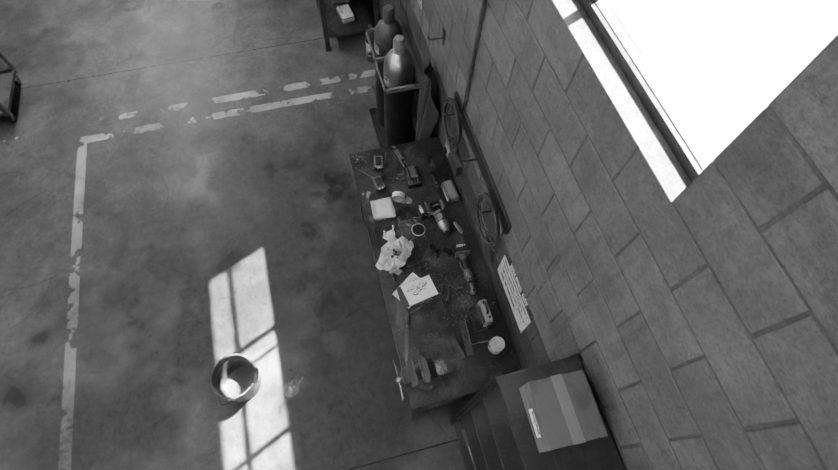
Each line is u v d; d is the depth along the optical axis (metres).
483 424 2.817
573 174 1.904
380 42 4.030
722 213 1.209
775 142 1.026
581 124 1.768
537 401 1.930
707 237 1.276
